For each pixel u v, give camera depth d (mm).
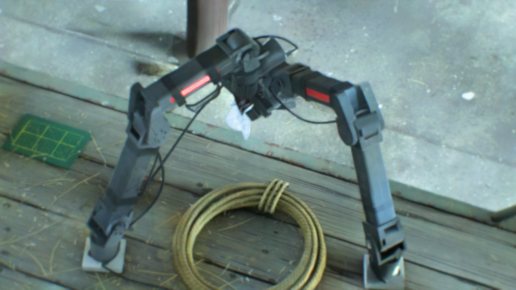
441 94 4873
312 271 3065
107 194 2959
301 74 3042
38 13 5055
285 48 4999
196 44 4841
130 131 2875
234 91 3001
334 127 4719
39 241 3098
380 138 2917
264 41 2941
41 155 3285
